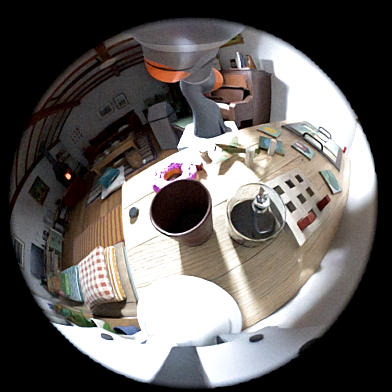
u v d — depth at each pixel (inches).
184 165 9.41
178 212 7.56
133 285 20.36
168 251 7.33
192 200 7.02
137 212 9.43
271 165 9.14
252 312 4.04
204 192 5.42
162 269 6.73
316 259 4.12
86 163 137.10
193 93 17.08
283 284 4.37
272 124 13.61
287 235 5.76
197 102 18.83
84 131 98.83
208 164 10.82
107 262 21.07
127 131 105.62
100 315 14.05
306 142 9.83
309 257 4.48
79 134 95.70
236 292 5.07
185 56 2.66
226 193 8.69
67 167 84.25
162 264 6.92
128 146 70.29
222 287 5.44
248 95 28.06
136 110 123.06
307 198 5.79
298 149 9.11
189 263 6.64
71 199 71.48
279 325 2.09
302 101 16.02
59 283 18.46
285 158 9.24
